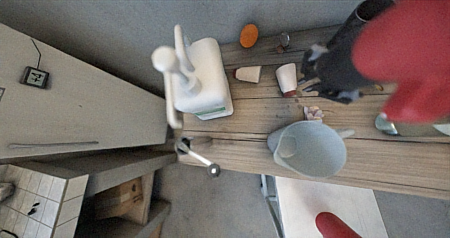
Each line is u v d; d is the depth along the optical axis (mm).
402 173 272
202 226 1055
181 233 1093
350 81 126
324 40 376
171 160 1166
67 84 461
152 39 482
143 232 845
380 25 88
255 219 957
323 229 343
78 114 493
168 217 1156
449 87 83
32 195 483
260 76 410
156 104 938
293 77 329
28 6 375
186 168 1205
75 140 486
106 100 594
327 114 335
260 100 394
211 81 219
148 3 347
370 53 95
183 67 244
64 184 444
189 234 1072
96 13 385
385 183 276
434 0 64
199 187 1131
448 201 709
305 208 394
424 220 720
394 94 103
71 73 471
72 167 629
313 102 350
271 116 375
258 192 989
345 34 302
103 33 465
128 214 924
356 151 301
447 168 255
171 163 1167
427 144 270
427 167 263
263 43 432
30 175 514
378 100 310
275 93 385
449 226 690
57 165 647
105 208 793
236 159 377
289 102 369
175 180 1212
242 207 999
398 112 97
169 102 132
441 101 85
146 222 891
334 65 133
